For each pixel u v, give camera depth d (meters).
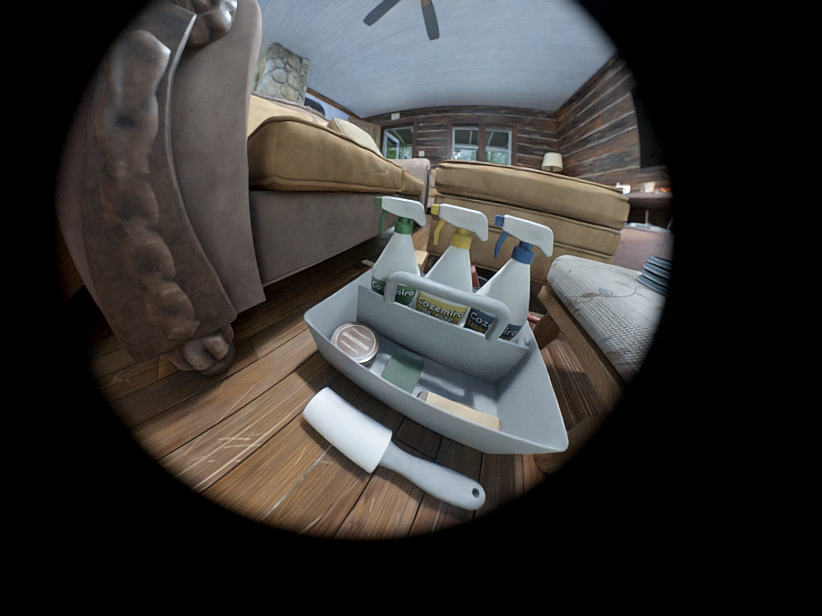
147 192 0.054
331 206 0.325
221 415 0.073
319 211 0.298
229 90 0.097
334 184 0.288
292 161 0.196
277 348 0.205
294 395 0.133
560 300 0.115
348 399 0.140
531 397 0.061
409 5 0.610
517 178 0.269
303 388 0.147
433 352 0.195
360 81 2.048
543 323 0.135
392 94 2.381
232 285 0.150
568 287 0.096
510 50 0.696
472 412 0.085
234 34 0.067
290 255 0.256
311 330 0.175
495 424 0.062
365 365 0.187
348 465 0.058
